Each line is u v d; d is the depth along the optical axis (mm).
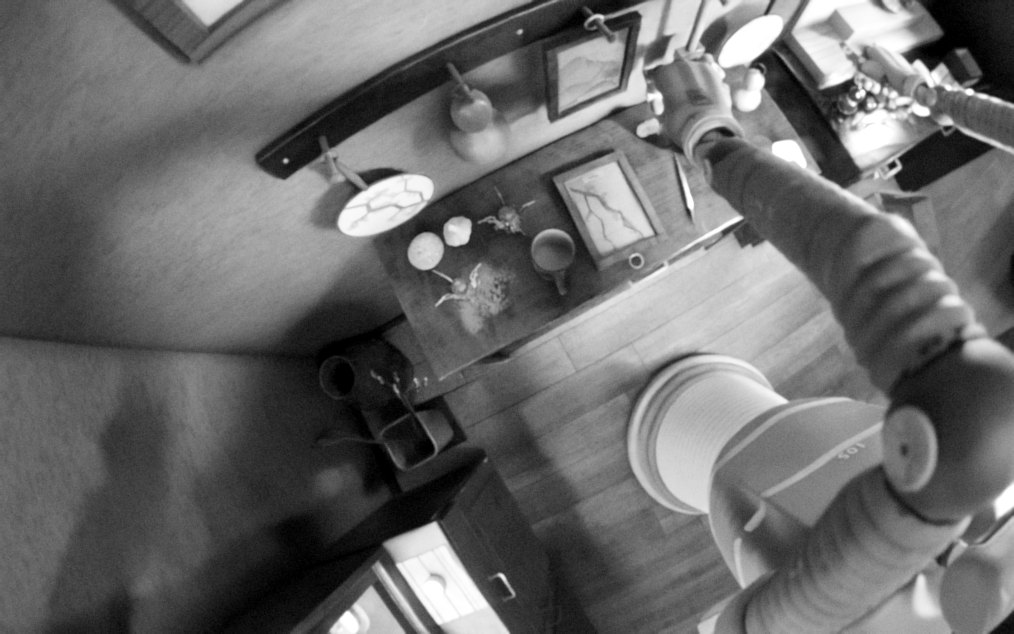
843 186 938
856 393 1579
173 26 240
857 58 717
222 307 818
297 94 455
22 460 293
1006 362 133
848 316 240
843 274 246
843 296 249
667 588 1536
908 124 843
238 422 971
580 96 727
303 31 372
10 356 337
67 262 377
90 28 180
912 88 585
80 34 174
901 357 192
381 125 611
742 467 784
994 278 1566
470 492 1162
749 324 1652
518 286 913
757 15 745
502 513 1303
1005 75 739
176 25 242
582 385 1666
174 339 793
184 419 777
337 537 1102
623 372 1663
